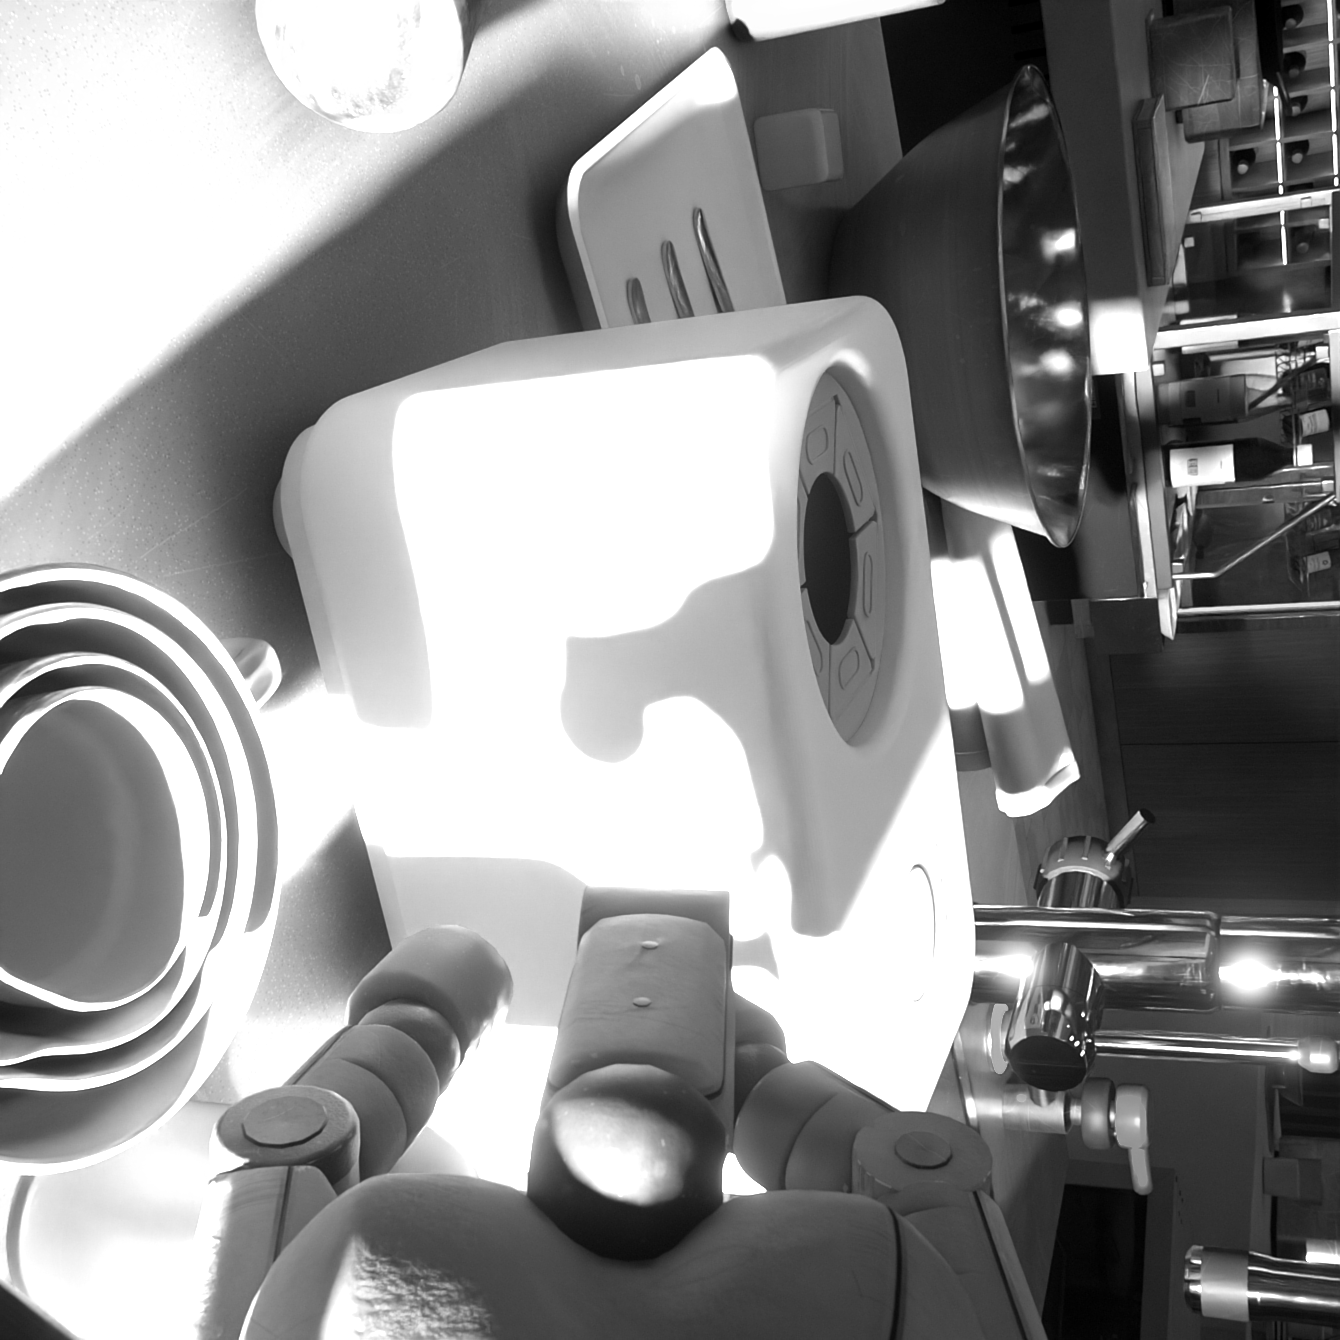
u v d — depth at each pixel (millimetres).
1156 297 2096
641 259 613
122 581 272
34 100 340
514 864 401
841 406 427
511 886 404
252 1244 207
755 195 704
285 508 397
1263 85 2434
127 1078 287
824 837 374
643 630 364
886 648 456
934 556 1003
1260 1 2293
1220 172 5796
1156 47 2092
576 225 537
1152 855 7507
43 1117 274
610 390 360
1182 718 7065
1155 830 7427
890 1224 159
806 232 818
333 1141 229
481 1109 436
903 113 2193
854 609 434
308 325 426
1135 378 2282
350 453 382
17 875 294
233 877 299
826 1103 244
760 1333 147
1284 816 7162
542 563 367
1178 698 7018
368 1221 155
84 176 352
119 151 363
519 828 397
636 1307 152
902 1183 226
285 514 397
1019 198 945
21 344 334
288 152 420
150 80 373
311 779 421
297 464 397
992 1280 207
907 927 438
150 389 369
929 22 2120
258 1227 210
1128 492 2375
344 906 433
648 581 359
